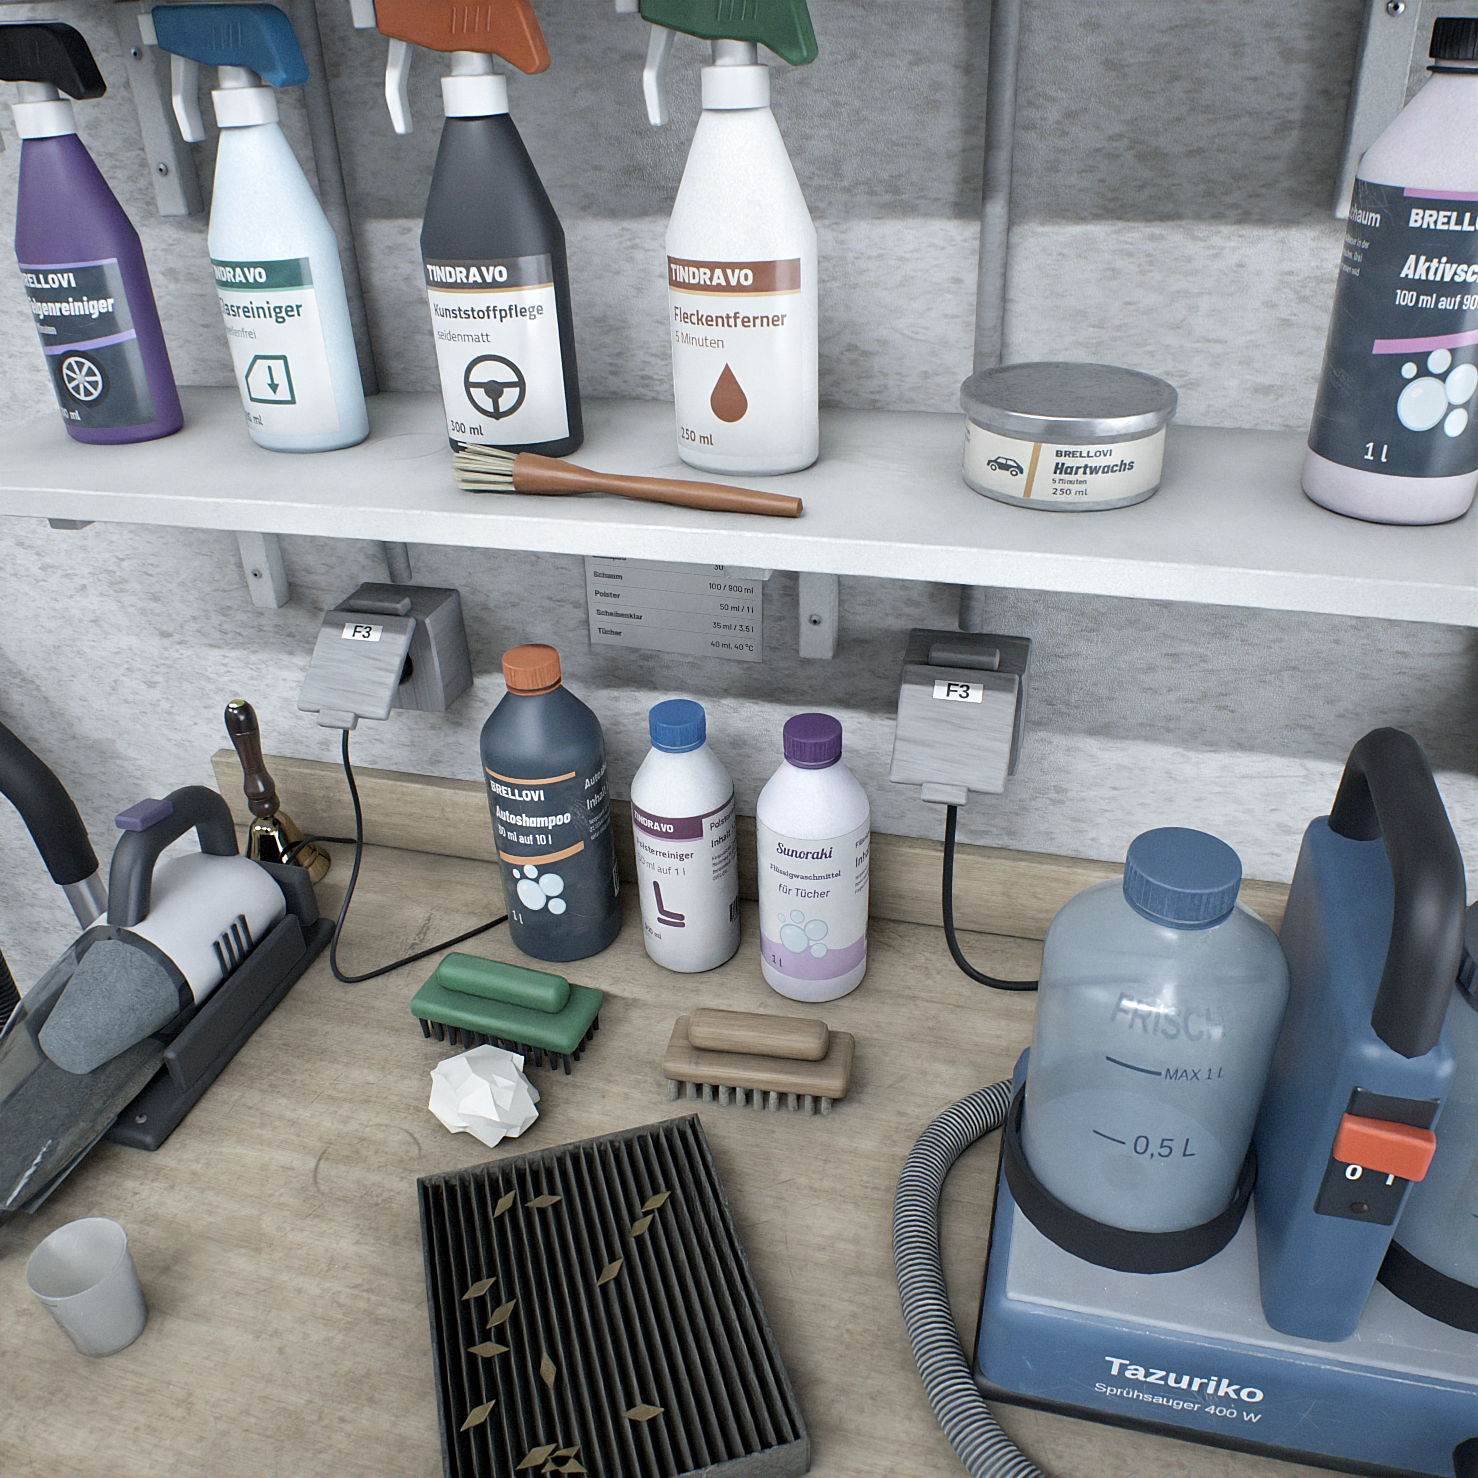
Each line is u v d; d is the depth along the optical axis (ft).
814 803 2.615
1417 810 1.543
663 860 2.799
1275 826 2.767
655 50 1.934
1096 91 2.136
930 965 2.968
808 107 2.276
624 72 2.330
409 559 3.032
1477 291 1.699
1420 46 1.969
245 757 3.166
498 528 2.077
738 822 3.112
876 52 2.199
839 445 2.325
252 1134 2.579
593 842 2.883
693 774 2.730
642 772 2.780
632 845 3.217
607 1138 2.427
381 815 3.408
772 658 2.899
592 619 2.969
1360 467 1.876
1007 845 2.986
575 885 2.902
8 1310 2.219
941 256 2.349
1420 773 1.616
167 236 2.761
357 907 3.238
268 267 2.222
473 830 3.343
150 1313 2.213
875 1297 2.205
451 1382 2.001
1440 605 1.723
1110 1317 1.857
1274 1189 1.830
